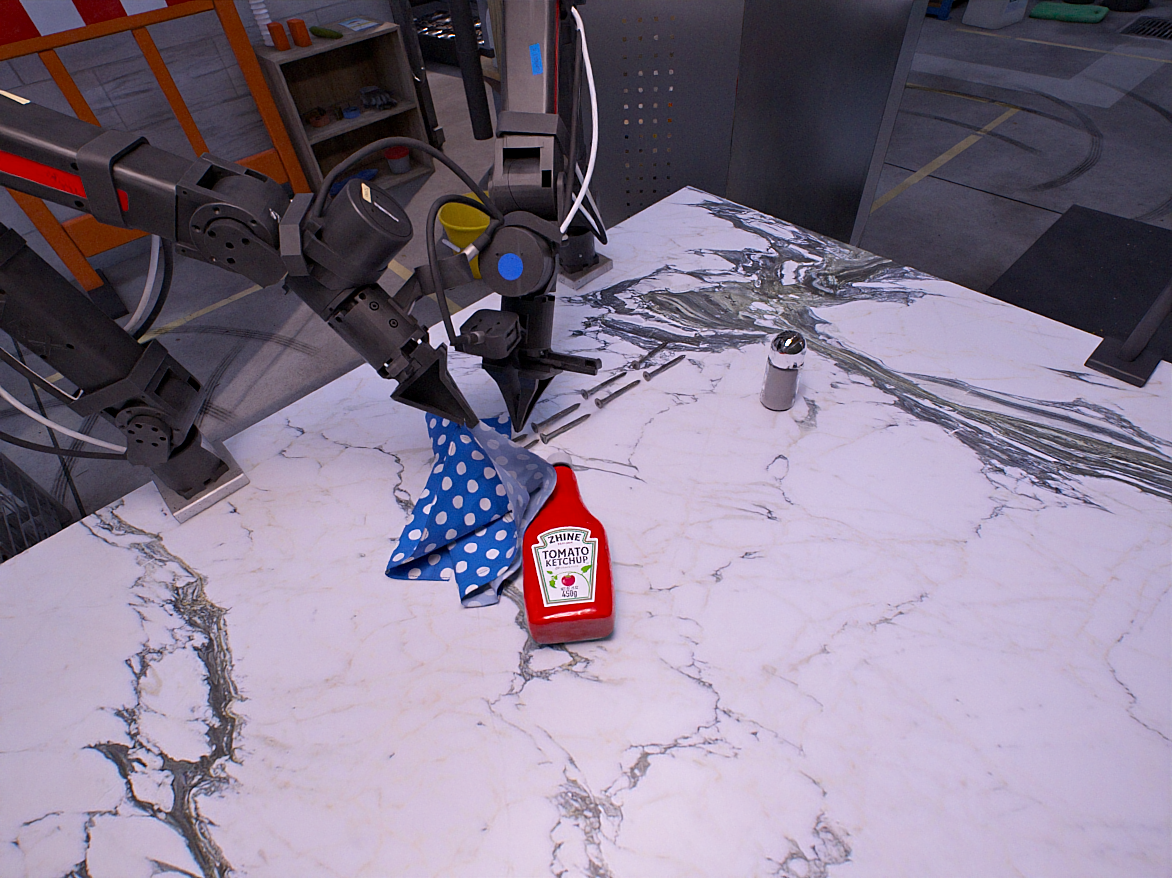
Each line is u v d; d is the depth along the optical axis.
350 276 0.505
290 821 0.474
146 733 0.528
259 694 0.543
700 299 0.892
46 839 0.478
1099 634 0.524
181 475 0.665
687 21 1.525
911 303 0.849
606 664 0.538
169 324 2.309
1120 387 0.714
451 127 3.438
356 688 0.541
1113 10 3.939
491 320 0.588
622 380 0.787
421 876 0.443
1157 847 0.423
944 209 2.453
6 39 1.943
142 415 0.600
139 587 0.629
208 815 0.481
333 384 0.825
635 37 1.562
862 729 0.488
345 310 0.530
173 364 0.623
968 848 0.431
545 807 0.467
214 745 0.517
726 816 0.454
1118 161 2.610
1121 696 0.490
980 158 2.721
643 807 0.462
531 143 0.592
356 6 2.765
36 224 2.217
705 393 0.759
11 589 0.639
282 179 2.690
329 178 0.476
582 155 0.803
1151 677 0.498
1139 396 0.703
